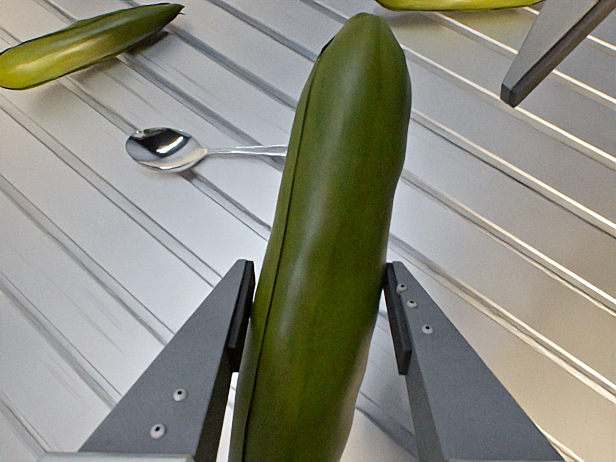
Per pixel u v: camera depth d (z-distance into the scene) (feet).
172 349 0.294
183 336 0.305
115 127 1.163
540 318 0.908
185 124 1.152
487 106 1.112
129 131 1.203
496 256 0.964
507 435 0.238
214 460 0.273
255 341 0.345
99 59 1.207
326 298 0.333
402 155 0.366
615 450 0.811
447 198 1.031
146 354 0.933
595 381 0.887
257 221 1.059
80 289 0.998
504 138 1.074
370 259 0.350
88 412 0.896
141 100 1.191
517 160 1.049
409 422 0.851
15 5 1.365
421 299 0.342
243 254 1.004
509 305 0.922
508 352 0.887
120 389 0.909
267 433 0.330
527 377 0.867
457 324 0.914
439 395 0.262
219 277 1.028
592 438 0.820
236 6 1.301
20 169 1.132
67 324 0.969
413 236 0.994
